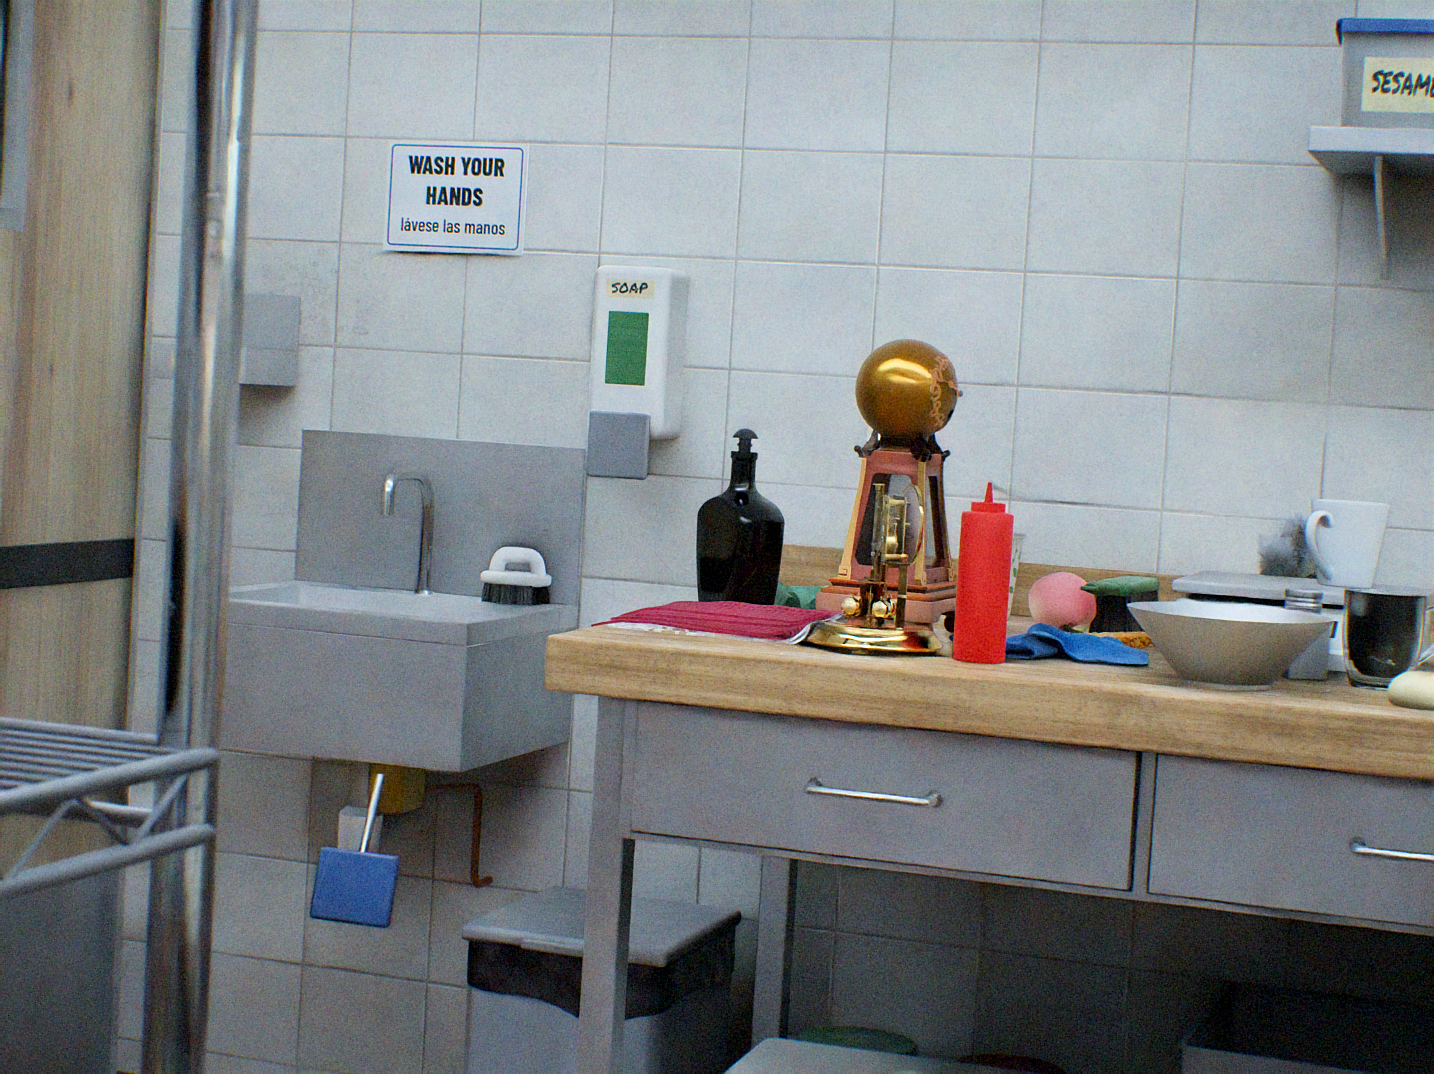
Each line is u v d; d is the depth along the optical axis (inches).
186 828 39.17
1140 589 125.11
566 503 140.86
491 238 141.95
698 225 138.41
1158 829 101.00
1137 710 100.01
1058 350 132.35
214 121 38.82
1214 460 129.97
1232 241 129.34
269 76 146.41
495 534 142.28
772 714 105.98
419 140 143.18
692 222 138.51
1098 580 131.10
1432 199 126.17
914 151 134.46
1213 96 129.42
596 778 109.92
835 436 136.32
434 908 144.71
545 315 141.42
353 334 145.21
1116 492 131.61
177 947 39.51
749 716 106.29
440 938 144.65
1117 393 131.44
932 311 134.41
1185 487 130.48
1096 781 101.73
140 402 150.82
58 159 141.01
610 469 135.75
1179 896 101.49
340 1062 146.91
